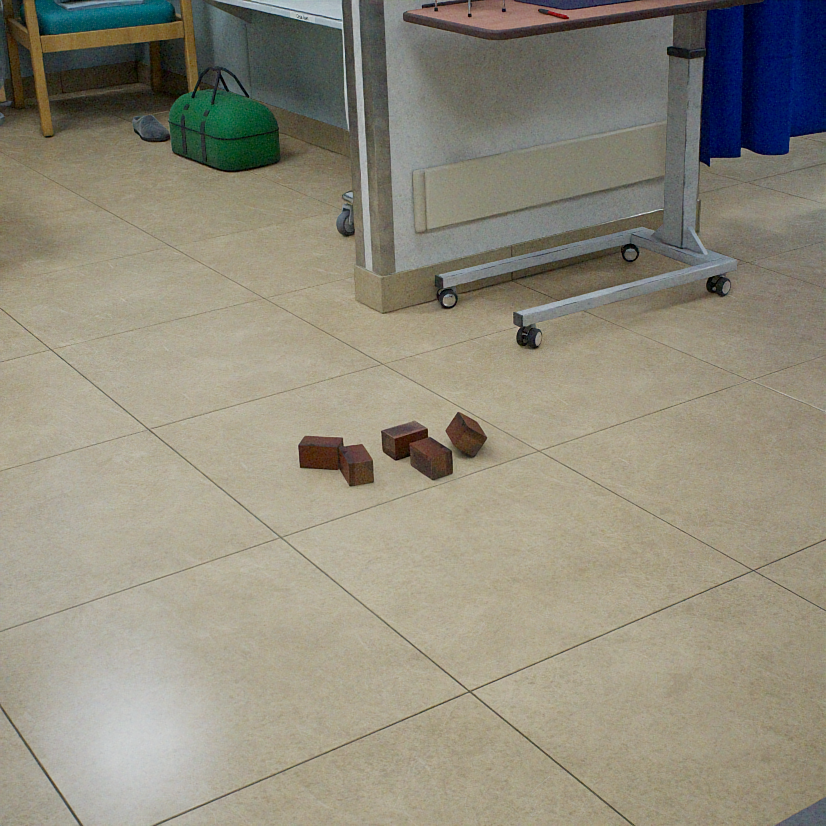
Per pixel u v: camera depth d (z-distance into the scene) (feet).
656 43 12.847
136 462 9.650
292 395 10.599
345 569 8.244
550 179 12.575
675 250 12.517
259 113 16.689
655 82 12.993
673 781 6.416
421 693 7.105
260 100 18.760
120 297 12.776
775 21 13.424
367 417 10.185
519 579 8.070
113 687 7.250
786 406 10.088
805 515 8.625
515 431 9.876
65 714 7.053
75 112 20.145
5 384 11.006
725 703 6.934
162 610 7.909
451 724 6.864
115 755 6.740
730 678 7.121
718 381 10.540
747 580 7.967
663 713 6.880
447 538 8.533
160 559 8.431
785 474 9.130
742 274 12.715
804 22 14.132
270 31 18.040
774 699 6.948
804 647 7.345
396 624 7.690
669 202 12.475
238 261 13.603
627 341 11.339
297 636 7.619
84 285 13.122
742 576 8.008
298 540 8.579
